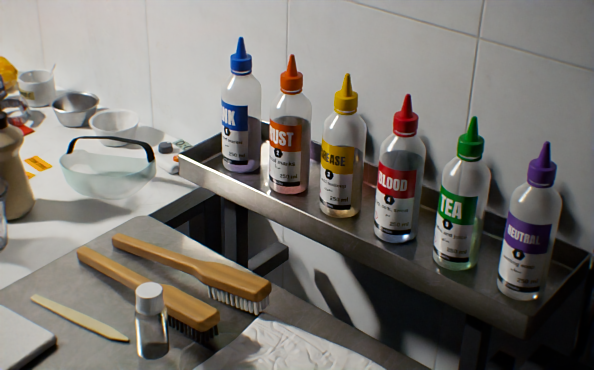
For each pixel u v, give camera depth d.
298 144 1.177
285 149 1.179
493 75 1.092
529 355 1.223
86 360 0.993
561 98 1.045
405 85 1.183
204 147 1.281
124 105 1.600
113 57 1.567
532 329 0.969
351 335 1.040
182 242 1.194
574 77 1.025
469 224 1.039
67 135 1.532
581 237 1.100
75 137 1.526
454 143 1.168
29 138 1.519
